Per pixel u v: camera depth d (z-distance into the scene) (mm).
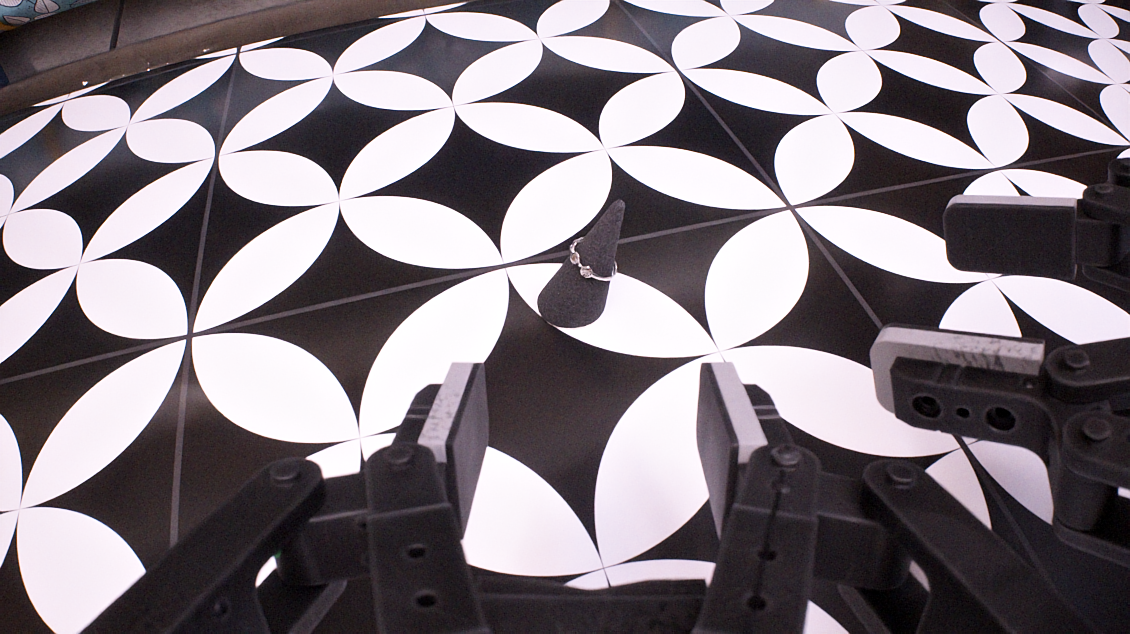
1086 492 99
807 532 86
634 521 209
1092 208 150
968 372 129
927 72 400
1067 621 71
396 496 104
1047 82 400
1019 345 124
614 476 220
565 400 241
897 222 301
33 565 196
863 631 181
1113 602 177
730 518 90
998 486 209
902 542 94
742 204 310
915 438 224
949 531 91
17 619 183
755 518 89
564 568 200
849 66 402
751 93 378
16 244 313
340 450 229
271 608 105
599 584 196
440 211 312
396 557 84
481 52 418
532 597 85
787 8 461
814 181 322
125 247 305
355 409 240
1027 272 171
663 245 293
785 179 323
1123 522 100
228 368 254
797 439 227
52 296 284
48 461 224
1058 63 421
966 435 132
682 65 401
